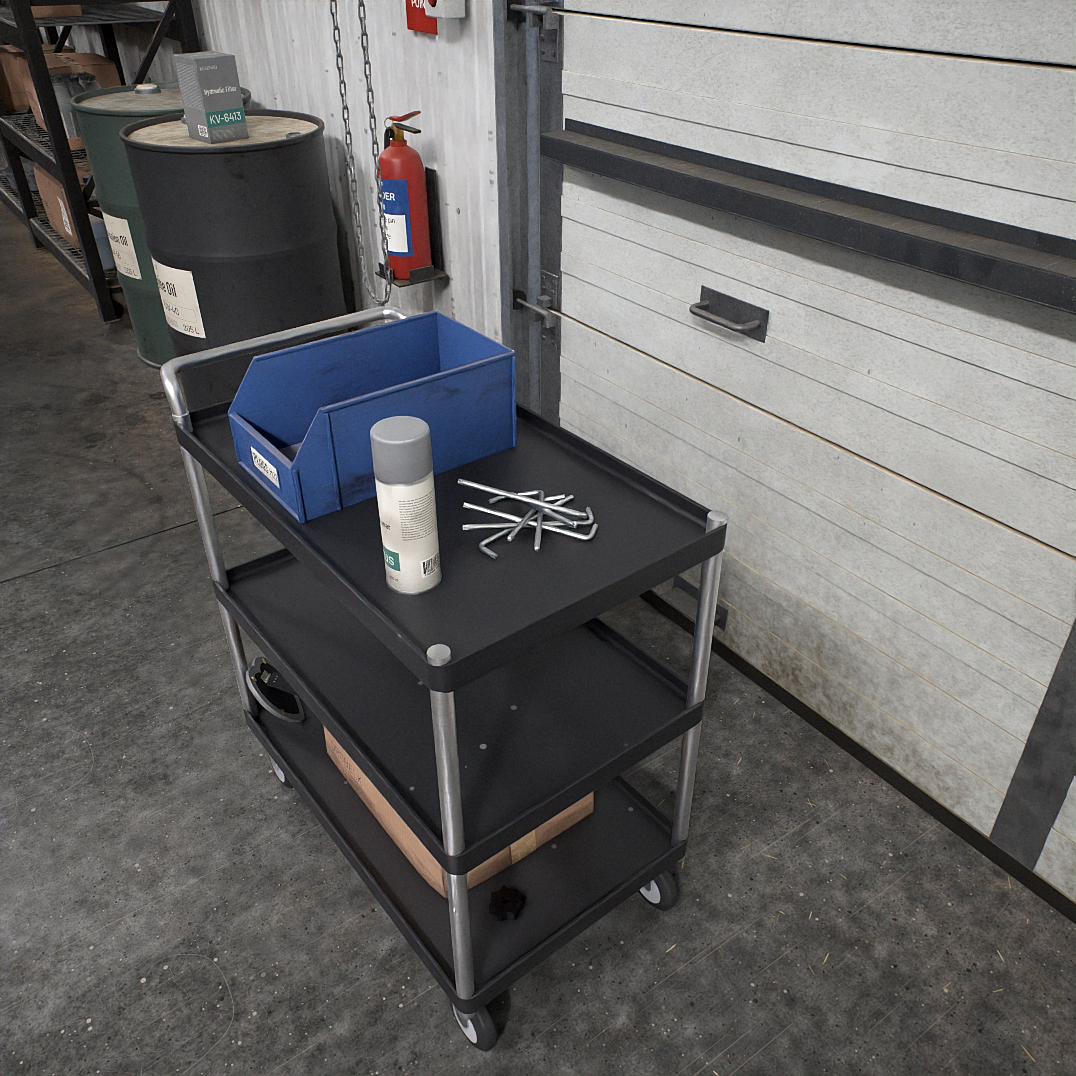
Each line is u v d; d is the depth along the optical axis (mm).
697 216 1751
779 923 1582
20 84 4478
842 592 1760
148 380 3420
